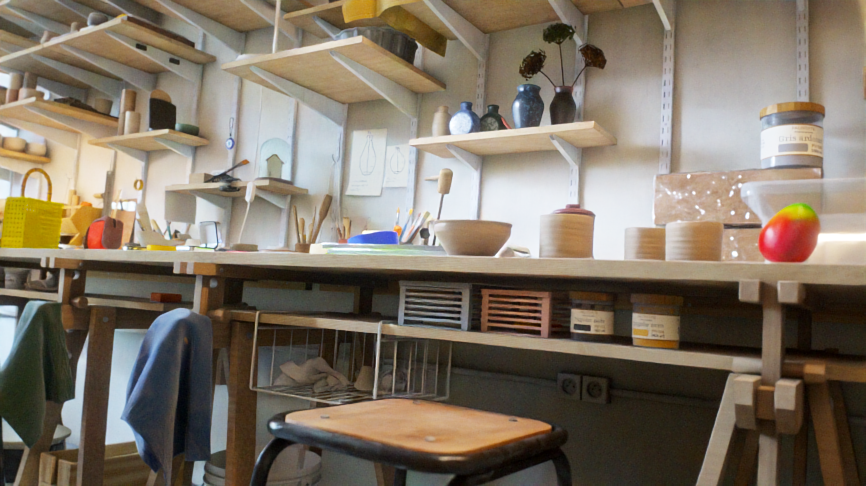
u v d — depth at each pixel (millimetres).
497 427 936
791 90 1626
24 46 3390
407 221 1961
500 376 1940
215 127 2783
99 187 3198
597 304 1042
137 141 2794
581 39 1908
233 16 2564
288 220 2503
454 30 1949
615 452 1766
